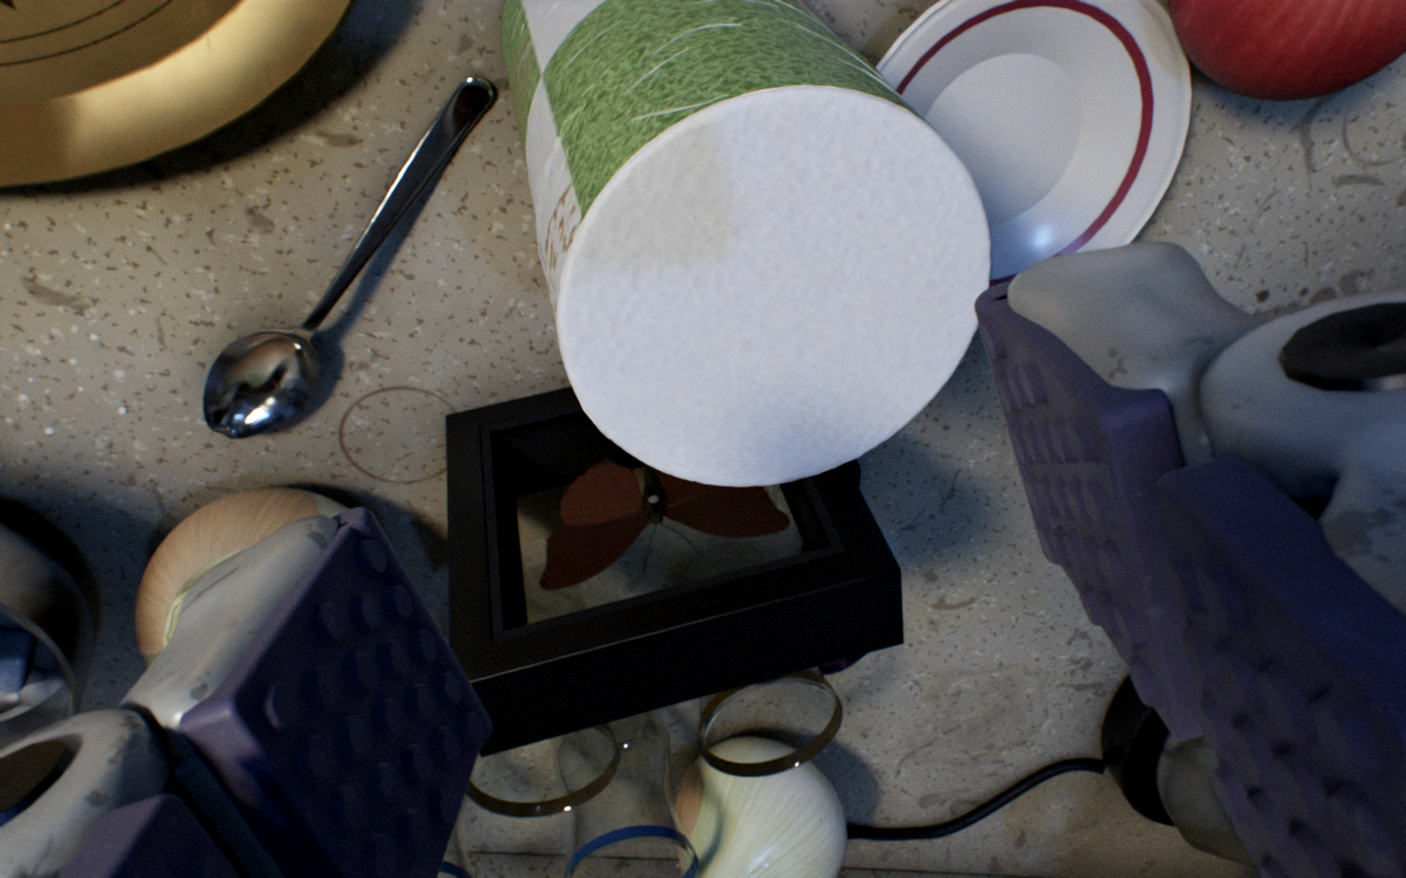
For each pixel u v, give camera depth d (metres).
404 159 0.306
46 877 0.052
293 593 0.069
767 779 0.456
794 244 0.171
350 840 0.065
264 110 0.290
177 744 0.060
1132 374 0.054
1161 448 0.053
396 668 0.075
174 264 0.309
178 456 0.347
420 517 0.383
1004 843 0.614
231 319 0.323
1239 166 0.371
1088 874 0.659
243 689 0.060
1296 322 0.052
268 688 0.062
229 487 0.358
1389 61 0.283
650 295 0.170
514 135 0.308
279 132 0.294
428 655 0.080
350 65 0.288
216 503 0.336
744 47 0.171
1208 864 0.686
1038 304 0.066
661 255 0.166
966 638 0.495
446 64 0.293
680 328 0.175
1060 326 0.063
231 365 0.326
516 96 0.245
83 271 0.305
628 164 0.157
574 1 0.222
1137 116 0.336
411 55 0.290
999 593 0.481
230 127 0.290
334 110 0.294
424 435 0.362
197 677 0.061
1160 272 0.064
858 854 0.587
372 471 0.367
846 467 0.311
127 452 0.342
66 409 0.329
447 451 0.343
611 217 0.161
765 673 0.290
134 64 0.273
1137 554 0.056
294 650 0.066
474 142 0.307
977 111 0.331
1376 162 0.383
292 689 0.064
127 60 0.272
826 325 0.181
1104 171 0.348
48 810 0.053
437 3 0.283
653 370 0.179
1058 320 0.063
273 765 0.061
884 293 0.180
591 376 0.177
